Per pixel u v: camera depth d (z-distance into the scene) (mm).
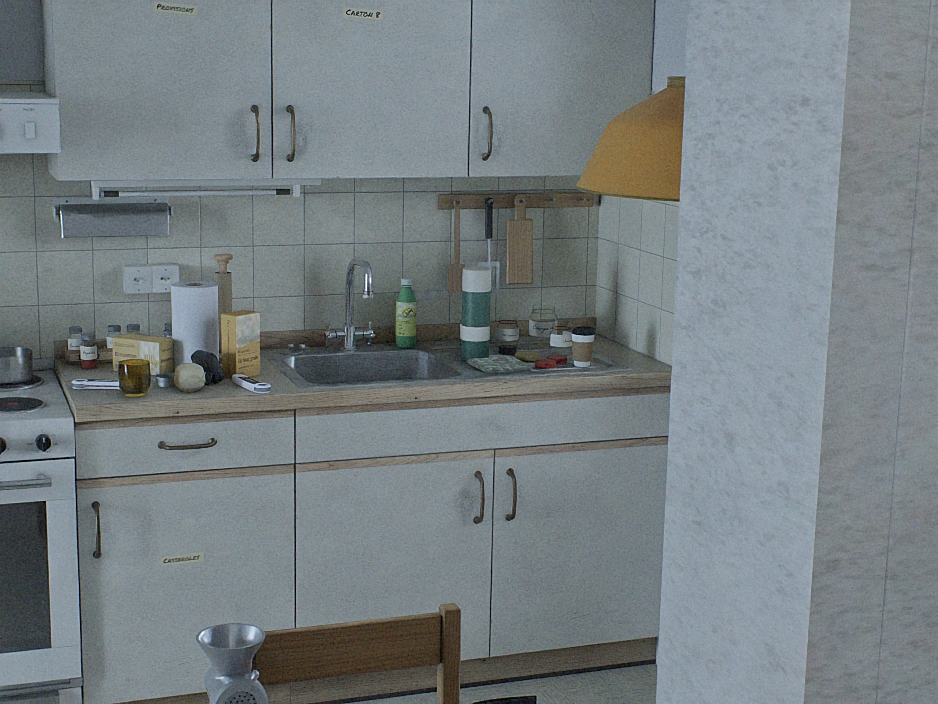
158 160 3898
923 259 670
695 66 762
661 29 4255
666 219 4280
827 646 693
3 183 4097
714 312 756
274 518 3927
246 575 3932
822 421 668
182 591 3882
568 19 4200
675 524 807
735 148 728
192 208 4282
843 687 701
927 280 673
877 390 675
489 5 4116
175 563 3860
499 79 4166
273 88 3962
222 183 4033
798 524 691
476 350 4295
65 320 4223
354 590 4043
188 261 4307
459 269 4539
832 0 645
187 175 3931
